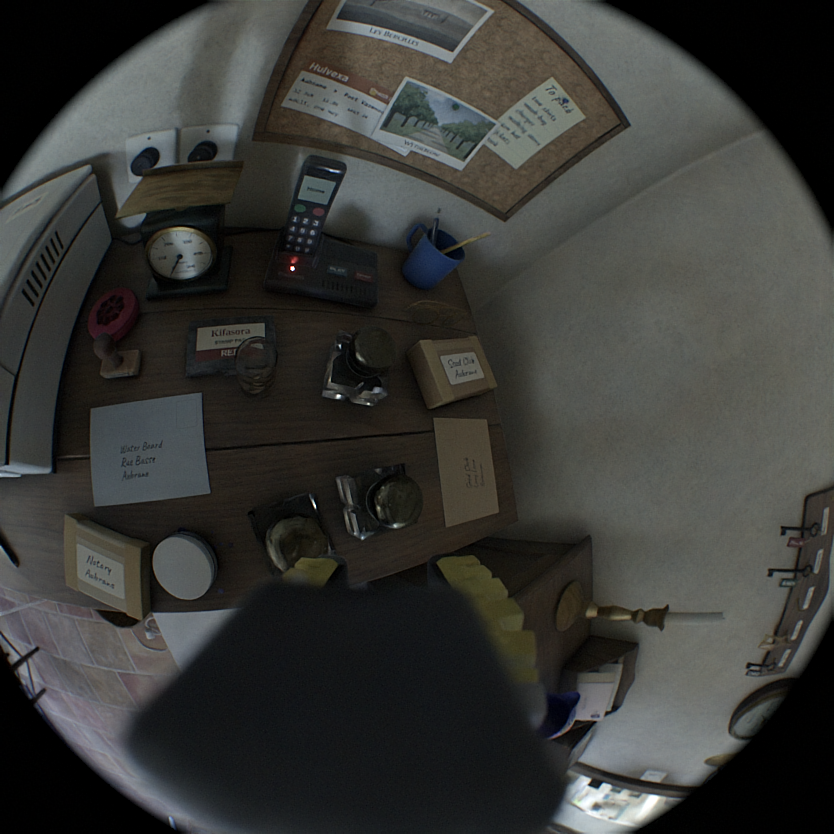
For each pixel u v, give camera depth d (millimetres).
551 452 570
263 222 325
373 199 338
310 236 275
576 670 308
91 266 140
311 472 292
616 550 412
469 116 180
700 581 229
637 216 290
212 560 192
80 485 139
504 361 676
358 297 351
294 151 214
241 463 255
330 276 334
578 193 310
